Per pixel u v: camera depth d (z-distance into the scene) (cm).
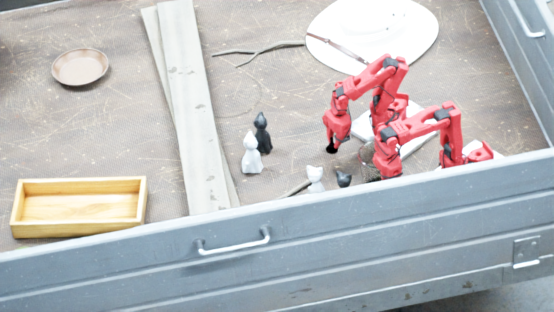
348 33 414.0
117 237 332.7
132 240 333.6
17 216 379.1
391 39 414.8
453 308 426.0
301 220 339.6
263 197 383.4
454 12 428.9
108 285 341.4
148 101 411.2
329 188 384.1
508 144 390.8
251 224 337.4
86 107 411.2
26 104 413.7
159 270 341.4
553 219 355.6
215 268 344.3
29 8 442.8
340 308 361.4
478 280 364.5
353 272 354.0
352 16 412.7
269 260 346.0
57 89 417.1
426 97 405.2
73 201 385.2
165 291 346.2
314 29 424.5
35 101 414.3
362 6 412.7
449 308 426.1
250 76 415.5
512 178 343.9
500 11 413.7
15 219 376.9
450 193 343.1
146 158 395.9
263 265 346.7
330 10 429.4
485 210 349.0
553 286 428.9
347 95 378.9
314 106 405.5
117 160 396.1
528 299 426.3
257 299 353.8
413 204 343.1
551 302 424.9
